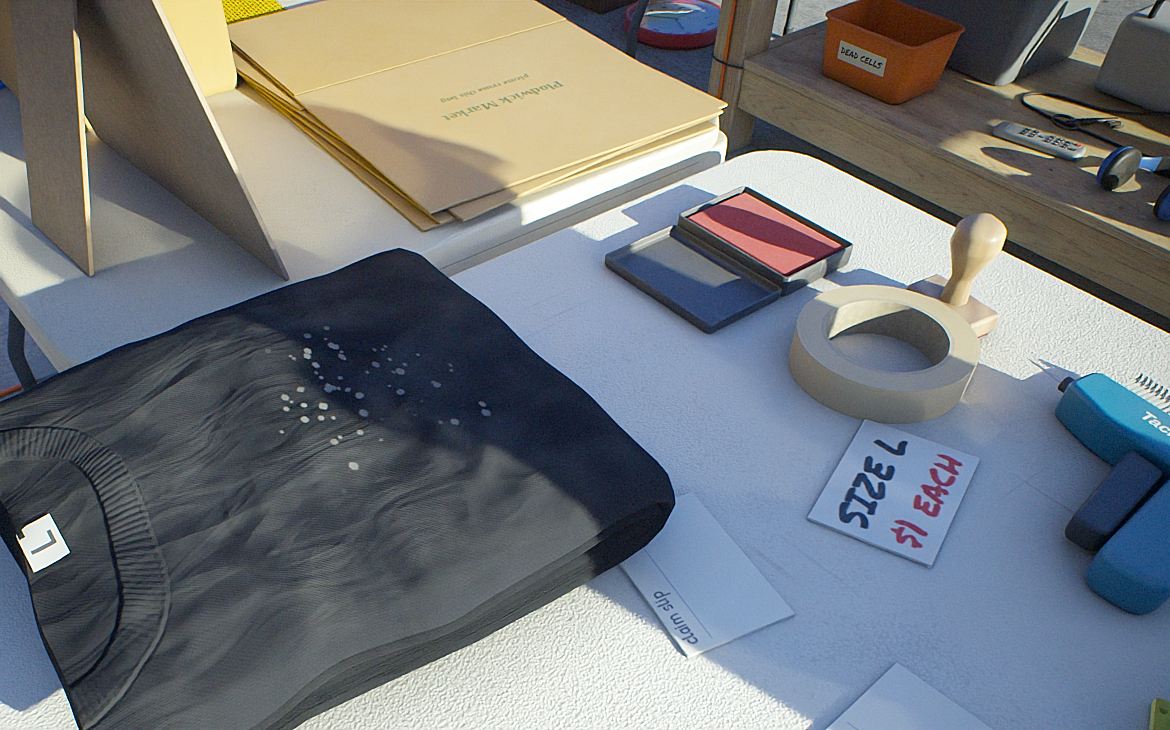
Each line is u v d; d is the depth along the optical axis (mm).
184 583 439
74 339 663
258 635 422
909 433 594
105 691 409
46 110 673
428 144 805
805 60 2174
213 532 458
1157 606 497
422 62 901
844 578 521
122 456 490
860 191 778
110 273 714
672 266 707
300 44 921
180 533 458
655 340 656
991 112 2006
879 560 529
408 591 437
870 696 471
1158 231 1712
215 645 418
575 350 650
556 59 906
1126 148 1752
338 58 902
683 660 488
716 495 562
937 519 545
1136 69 1973
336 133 818
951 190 1942
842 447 587
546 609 510
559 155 795
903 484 563
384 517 460
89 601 439
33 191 734
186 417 509
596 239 737
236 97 896
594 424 504
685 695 475
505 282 702
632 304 683
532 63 901
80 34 680
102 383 528
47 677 485
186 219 761
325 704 458
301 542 452
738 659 488
